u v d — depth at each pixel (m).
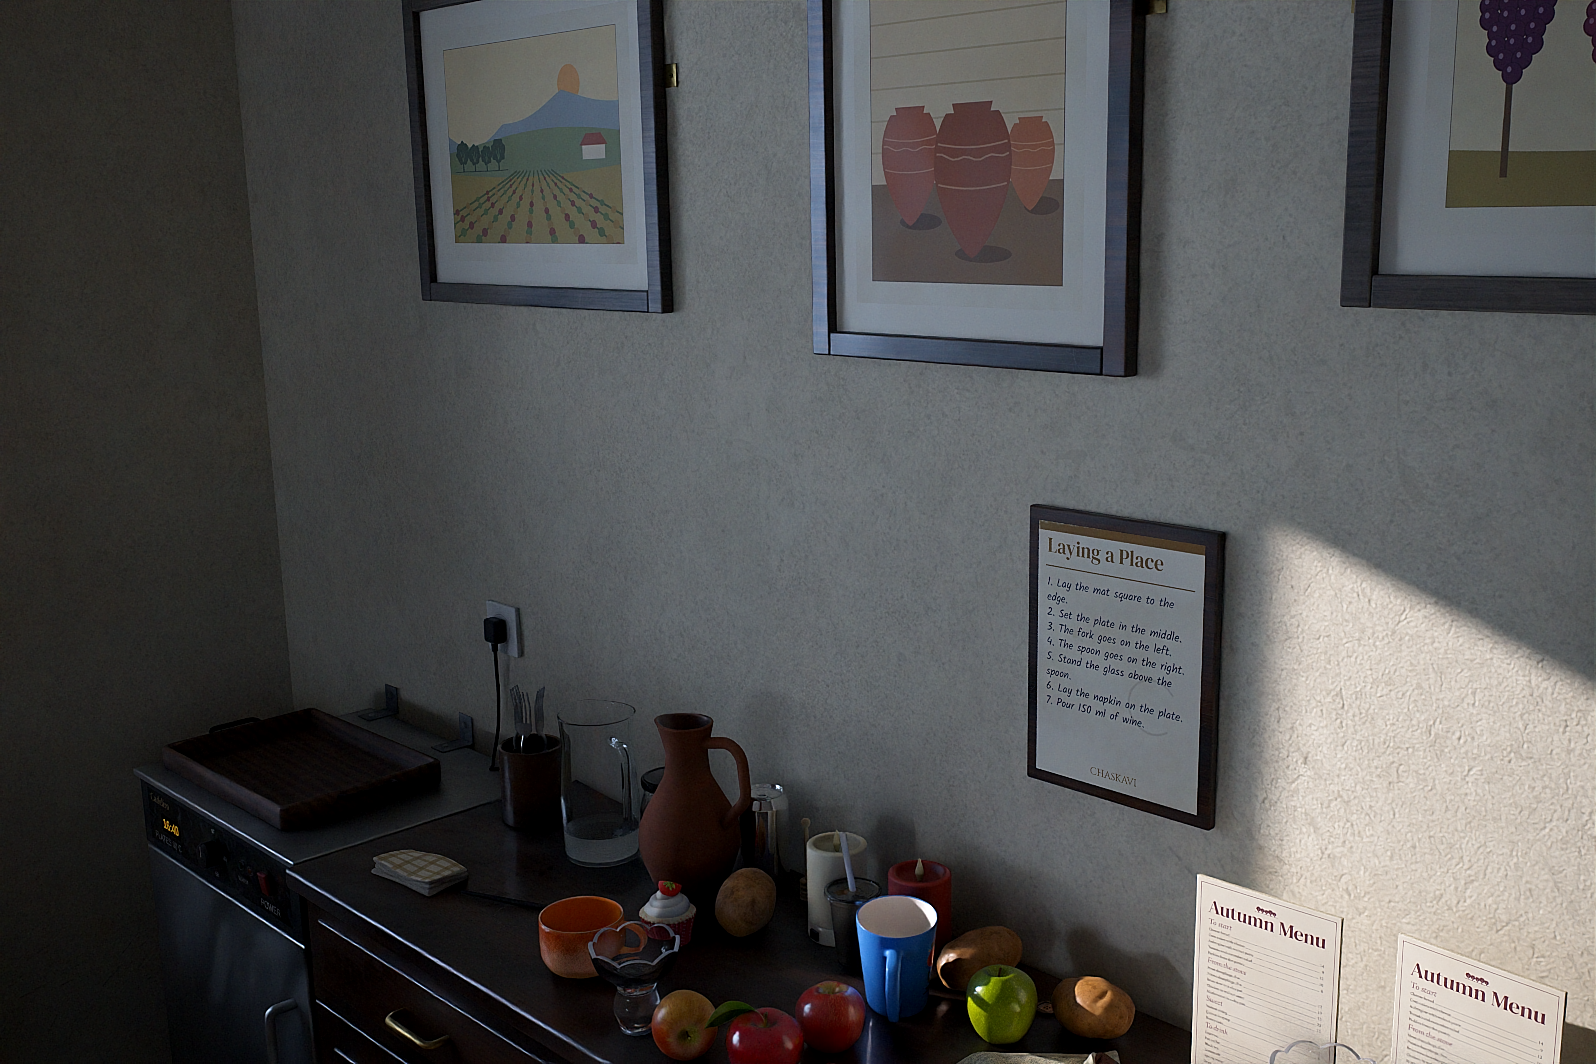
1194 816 1.672
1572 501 1.358
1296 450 1.536
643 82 2.113
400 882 2.127
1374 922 1.556
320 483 3.003
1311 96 1.469
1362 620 1.515
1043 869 1.853
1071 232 1.674
